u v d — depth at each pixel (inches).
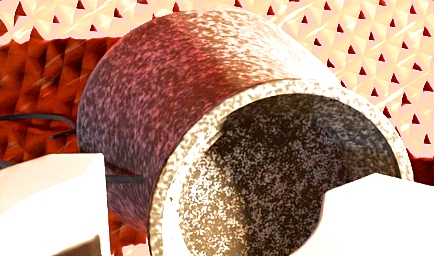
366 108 8.63
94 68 11.53
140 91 10.43
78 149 11.77
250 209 9.23
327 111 8.95
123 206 11.13
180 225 8.92
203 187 9.02
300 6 12.85
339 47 13.11
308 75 12.00
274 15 12.82
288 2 12.81
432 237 5.44
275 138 9.12
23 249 5.84
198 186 9.01
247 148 9.06
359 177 9.34
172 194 8.71
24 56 12.35
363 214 5.80
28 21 12.24
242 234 9.27
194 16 11.33
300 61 11.90
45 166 6.92
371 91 13.36
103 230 7.52
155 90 10.20
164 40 10.94
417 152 13.74
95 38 12.46
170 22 11.27
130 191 10.41
